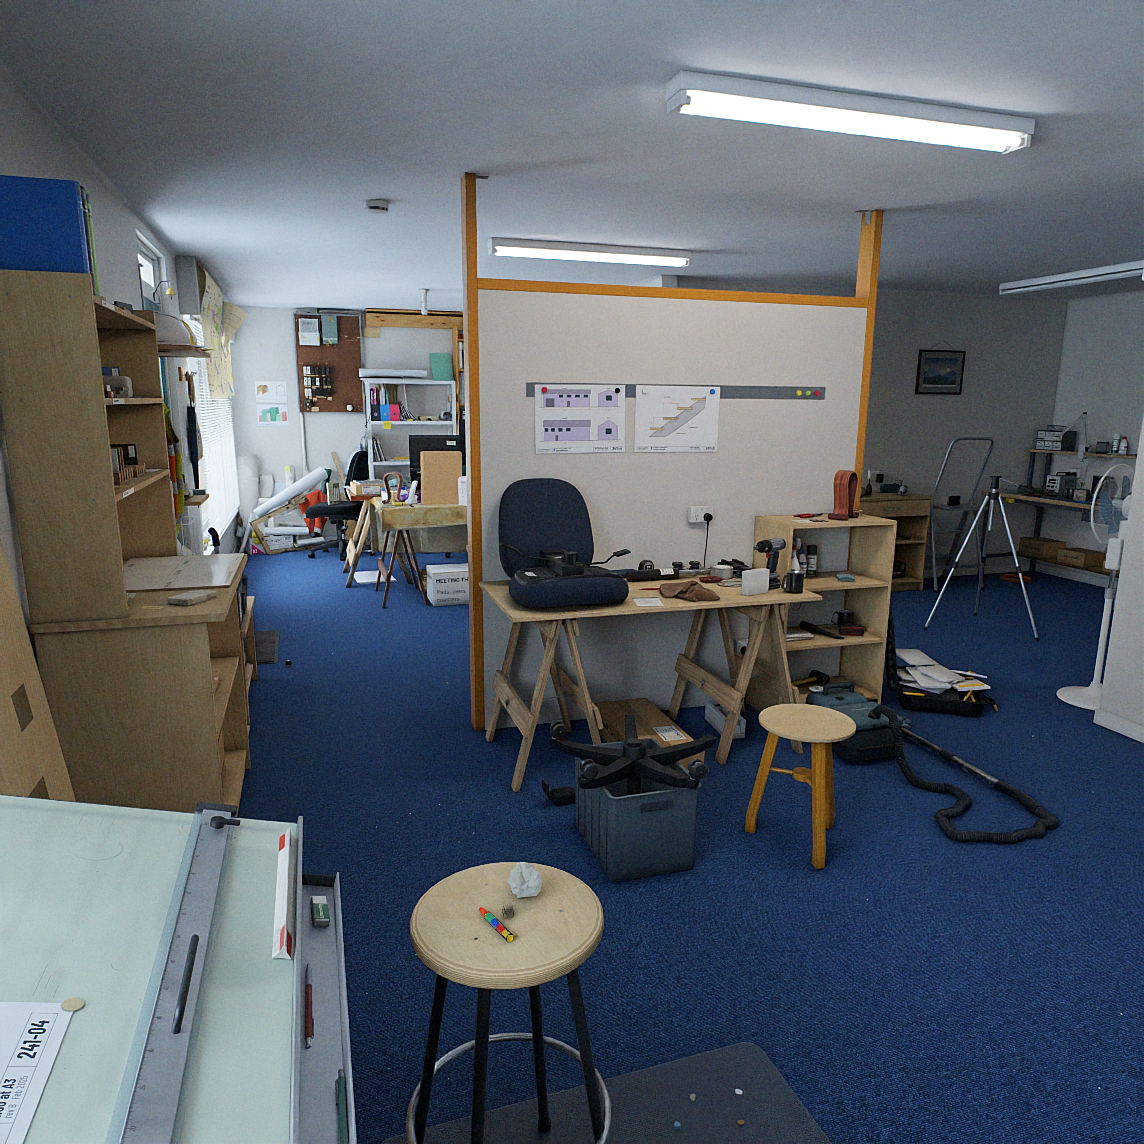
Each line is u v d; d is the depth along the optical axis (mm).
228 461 7538
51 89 2489
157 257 4942
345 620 5785
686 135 2868
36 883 1106
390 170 3336
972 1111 1807
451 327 8756
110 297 3486
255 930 1129
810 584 3954
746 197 3726
